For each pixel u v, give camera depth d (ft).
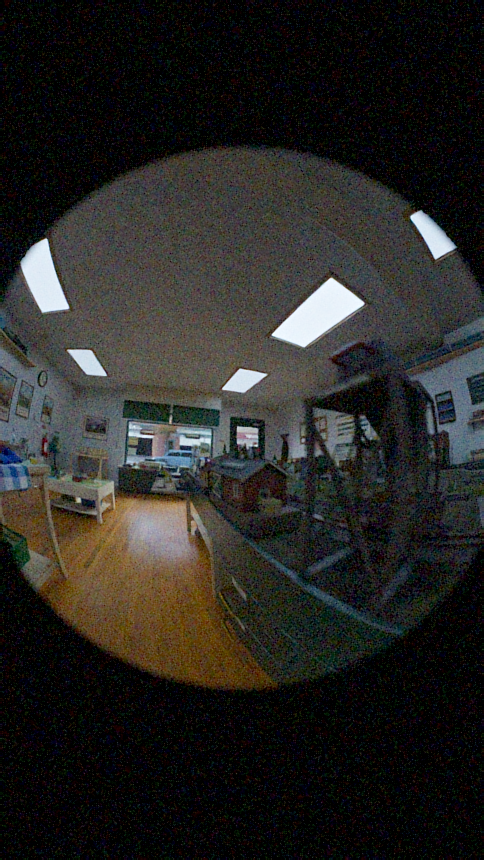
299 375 11.880
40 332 4.553
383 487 2.186
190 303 5.771
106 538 4.278
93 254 2.529
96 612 1.062
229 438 17.718
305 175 0.953
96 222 1.486
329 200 1.473
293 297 5.437
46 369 7.135
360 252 2.657
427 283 2.720
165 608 2.036
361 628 0.187
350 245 2.559
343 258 3.399
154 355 9.264
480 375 2.776
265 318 6.697
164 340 7.975
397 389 0.391
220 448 17.183
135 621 1.352
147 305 5.523
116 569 2.843
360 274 3.780
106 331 6.473
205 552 4.993
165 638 1.173
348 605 0.329
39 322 3.912
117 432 13.636
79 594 1.254
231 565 1.173
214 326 7.224
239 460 1.899
